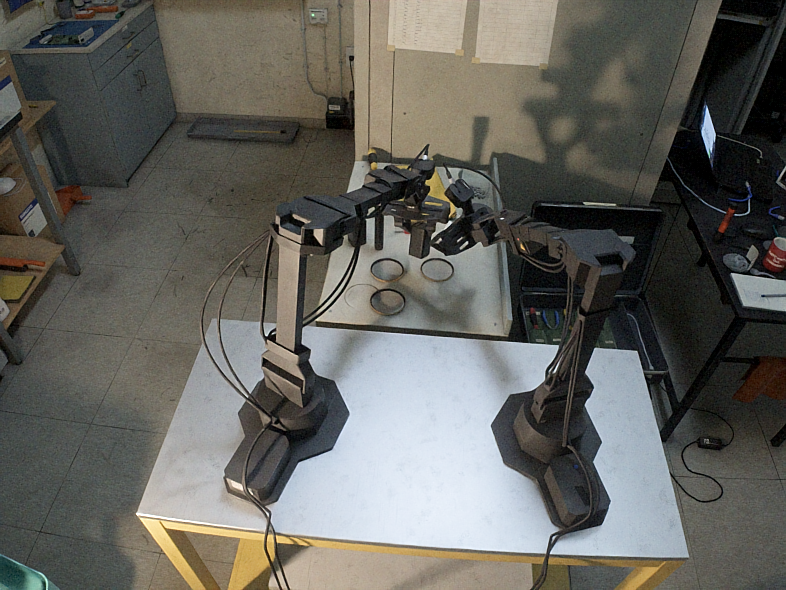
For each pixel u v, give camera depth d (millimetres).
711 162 2081
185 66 3569
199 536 1830
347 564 1481
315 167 3458
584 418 1029
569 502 938
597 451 1061
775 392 1878
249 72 3571
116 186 3262
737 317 1602
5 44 2680
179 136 3706
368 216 994
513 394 1154
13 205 2598
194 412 1110
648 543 937
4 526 1800
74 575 1704
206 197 3208
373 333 1275
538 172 1831
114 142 3050
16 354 2273
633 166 1780
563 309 1987
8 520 1817
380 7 1513
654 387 2327
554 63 1575
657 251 2980
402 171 1108
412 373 1198
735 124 2975
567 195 1881
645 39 1497
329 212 888
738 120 2915
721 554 1806
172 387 2263
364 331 1279
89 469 1982
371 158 1771
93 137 3035
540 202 1781
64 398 2198
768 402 2273
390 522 963
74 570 1716
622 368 1220
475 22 1517
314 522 959
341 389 1163
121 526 1837
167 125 3666
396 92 1683
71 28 2884
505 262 1394
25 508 1854
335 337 1264
